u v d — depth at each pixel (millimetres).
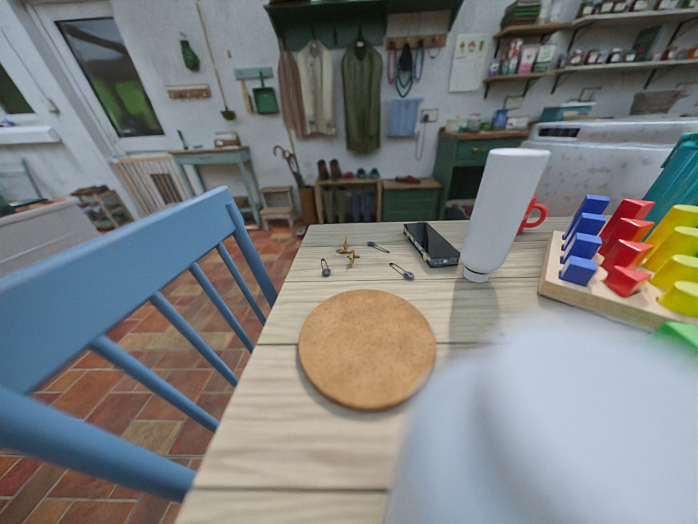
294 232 2418
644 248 320
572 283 335
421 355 267
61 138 2327
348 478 186
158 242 278
